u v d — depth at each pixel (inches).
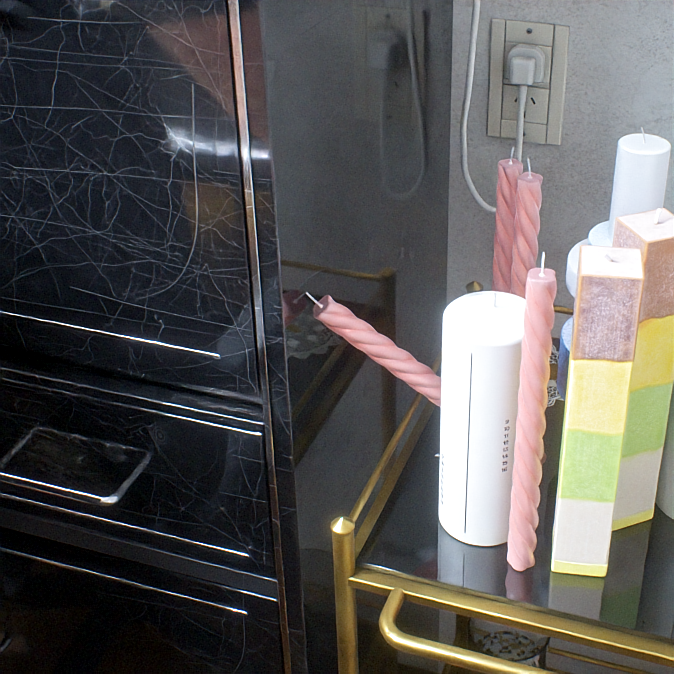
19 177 29.26
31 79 27.53
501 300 30.00
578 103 40.75
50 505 35.79
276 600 34.68
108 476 34.18
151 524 34.68
